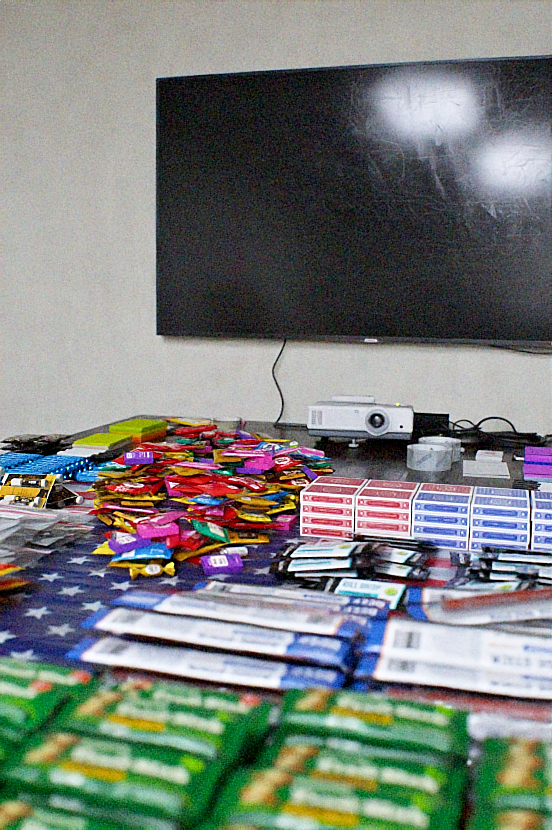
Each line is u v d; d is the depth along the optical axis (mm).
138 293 2844
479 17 2435
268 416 2772
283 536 1385
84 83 2802
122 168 2803
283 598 986
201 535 1237
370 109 2480
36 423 3018
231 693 650
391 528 1347
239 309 2671
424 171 2461
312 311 2607
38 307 2956
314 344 2699
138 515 1431
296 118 2544
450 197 2450
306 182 2561
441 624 769
